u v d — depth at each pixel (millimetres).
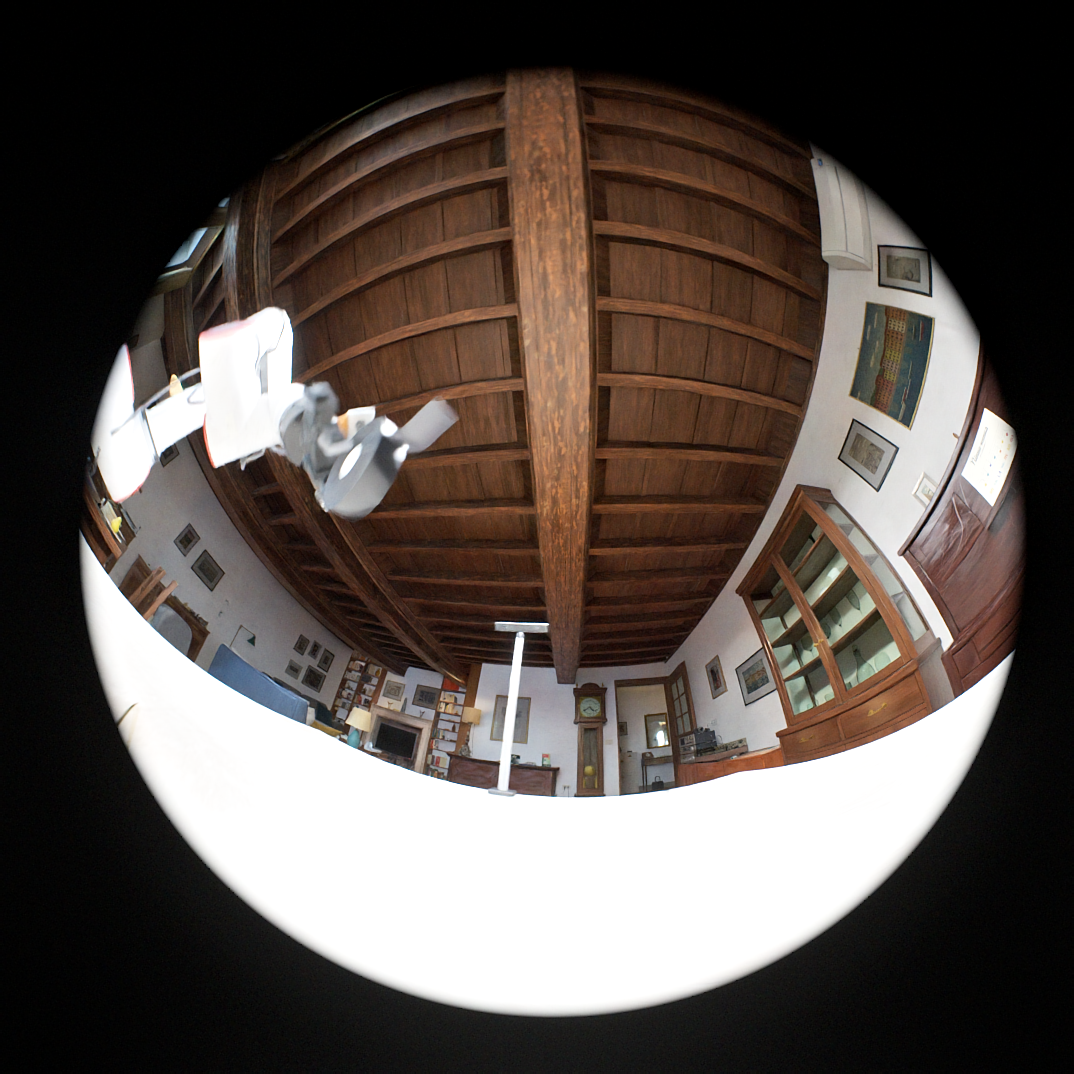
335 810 98
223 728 85
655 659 3940
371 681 4831
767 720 1371
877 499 675
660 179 387
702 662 2703
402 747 3613
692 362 1182
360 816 112
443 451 1583
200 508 1555
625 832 181
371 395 1336
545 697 3674
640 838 155
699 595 2613
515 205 457
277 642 3008
